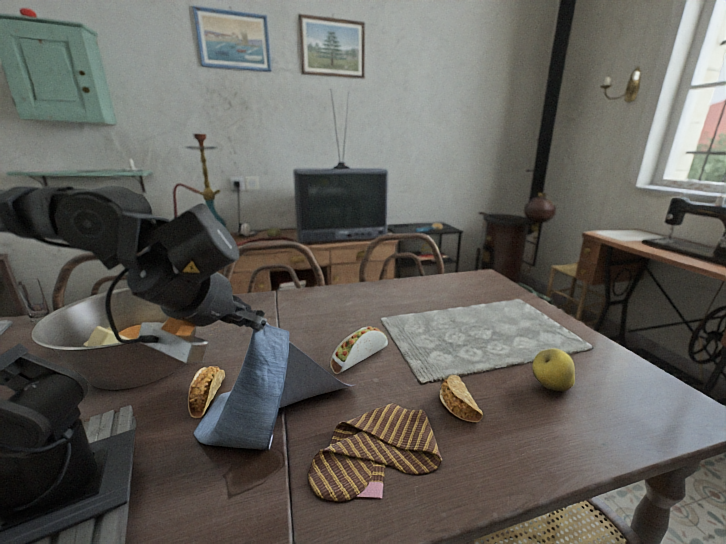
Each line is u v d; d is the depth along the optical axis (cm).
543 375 71.1
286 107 233.2
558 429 64.1
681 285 200.9
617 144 230.1
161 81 208.5
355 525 47.4
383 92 248.7
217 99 219.9
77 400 45.8
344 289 122.2
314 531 46.5
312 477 53.4
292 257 219.0
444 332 95.4
